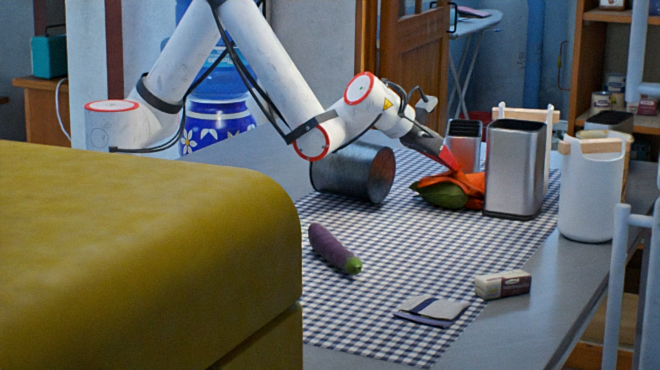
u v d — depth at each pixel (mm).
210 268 980
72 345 808
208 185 1081
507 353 1690
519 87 6679
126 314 868
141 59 3682
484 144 3018
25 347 770
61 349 797
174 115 2488
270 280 1083
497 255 2127
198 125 3601
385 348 1698
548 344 1725
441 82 5170
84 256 882
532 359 1670
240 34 2202
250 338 1077
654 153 3901
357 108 2257
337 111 2286
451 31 5134
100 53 3510
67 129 3974
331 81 4413
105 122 2335
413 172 2715
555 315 1841
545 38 7350
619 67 3886
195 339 961
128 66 3620
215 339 993
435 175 2452
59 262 863
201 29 2378
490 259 2104
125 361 864
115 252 903
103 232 934
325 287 1945
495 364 1651
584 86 3671
